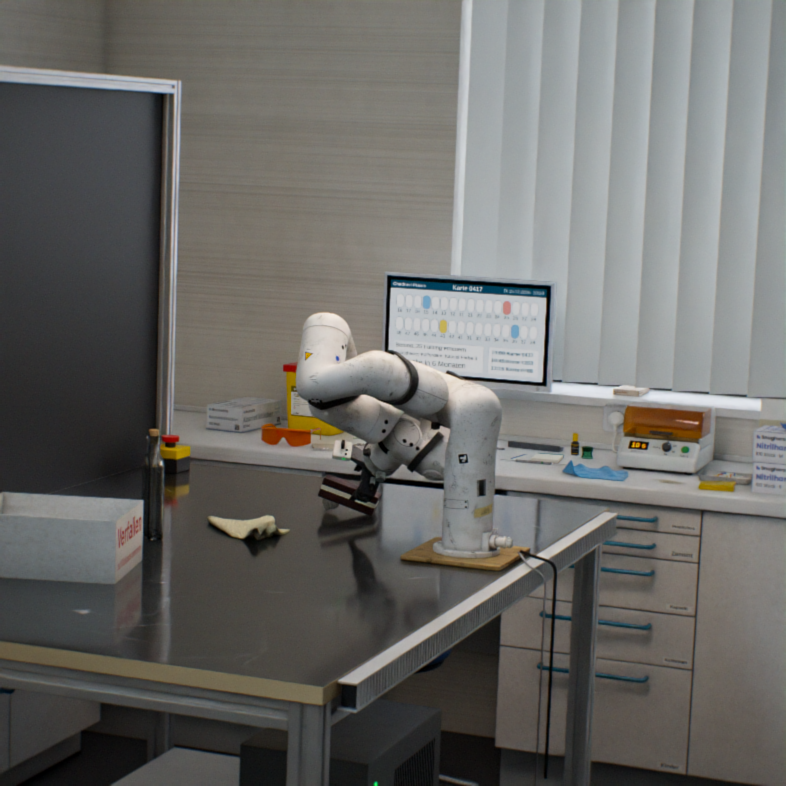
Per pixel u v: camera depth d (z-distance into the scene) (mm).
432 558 3646
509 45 5489
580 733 4300
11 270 3975
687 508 4863
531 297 5334
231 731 5435
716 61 5329
